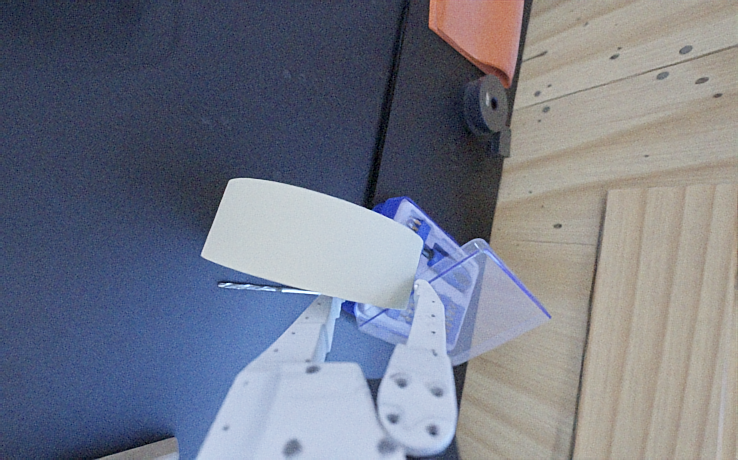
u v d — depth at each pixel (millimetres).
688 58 295
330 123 228
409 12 277
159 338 165
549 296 337
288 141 207
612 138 328
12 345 130
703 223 246
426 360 86
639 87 321
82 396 146
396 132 274
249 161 191
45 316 136
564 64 392
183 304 172
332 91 228
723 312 226
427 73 298
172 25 161
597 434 264
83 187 142
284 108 204
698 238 246
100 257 147
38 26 130
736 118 259
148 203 159
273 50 197
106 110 146
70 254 140
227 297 187
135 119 153
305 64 212
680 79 296
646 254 268
